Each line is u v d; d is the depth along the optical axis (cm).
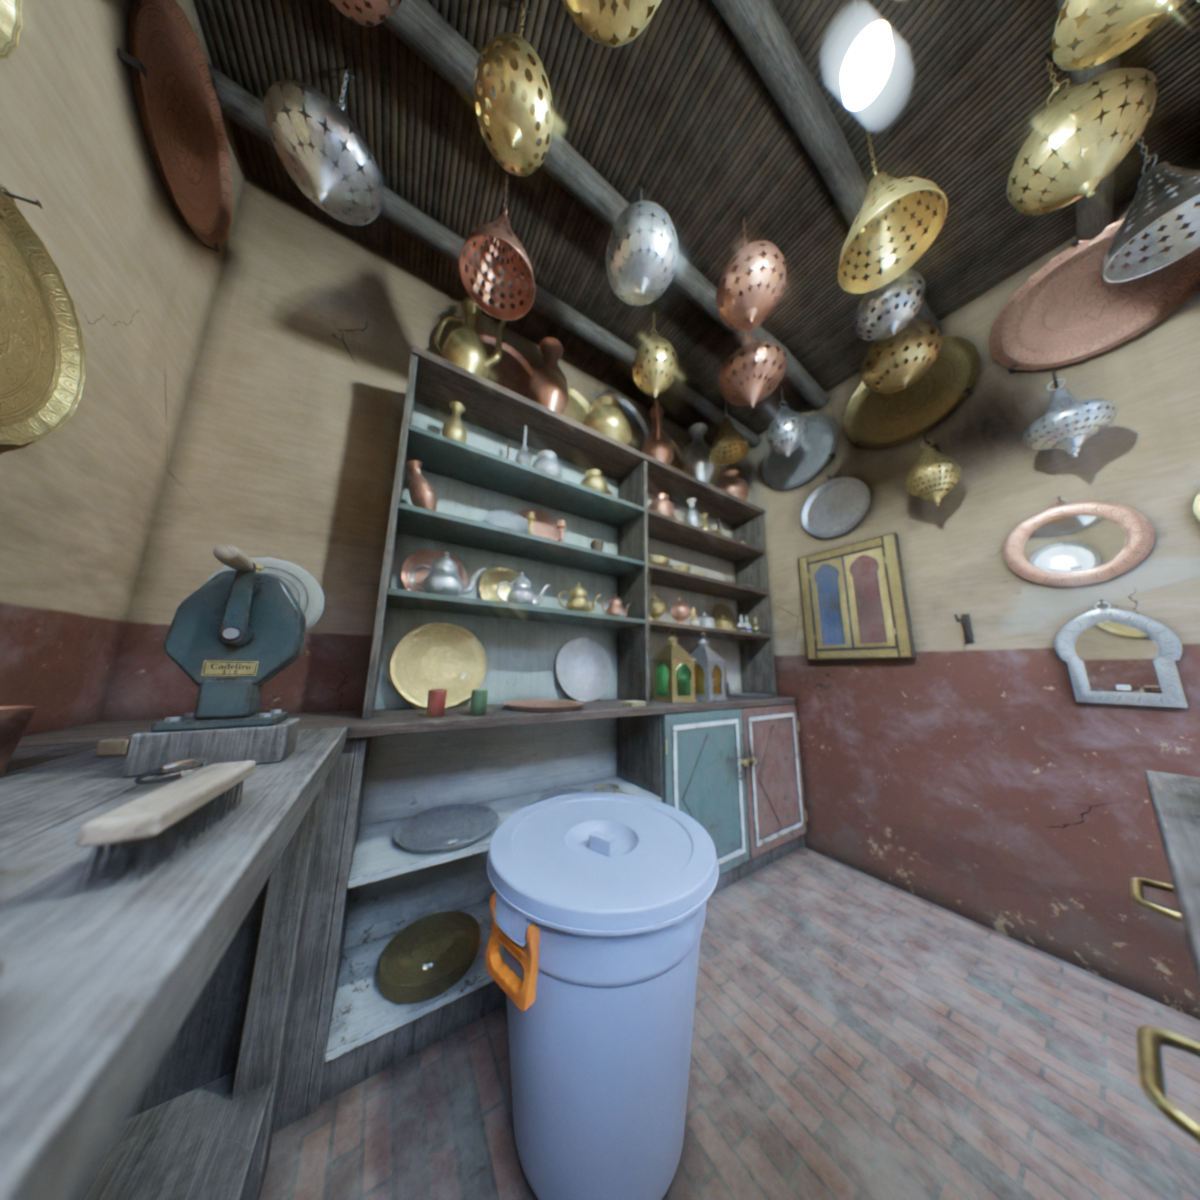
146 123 70.6
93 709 77.5
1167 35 83.3
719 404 200.8
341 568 109.6
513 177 109.2
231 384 101.1
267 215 112.1
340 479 112.9
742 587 192.5
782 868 156.4
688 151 103.2
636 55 87.2
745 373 136.4
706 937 115.2
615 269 101.2
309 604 59.4
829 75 89.7
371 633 111.6
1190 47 84.9
